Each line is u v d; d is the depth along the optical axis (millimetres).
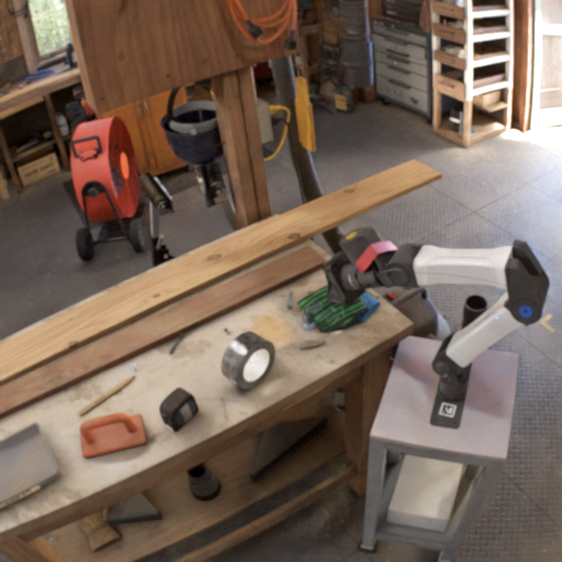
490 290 2522
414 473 1491
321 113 4429
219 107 1459
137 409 1127
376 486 1227
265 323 1297
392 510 1404
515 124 3936
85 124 2930
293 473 1622
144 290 1417
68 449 1049
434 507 1387
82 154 2756
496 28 3288
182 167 3908
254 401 1117
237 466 1663
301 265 1425
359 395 1373
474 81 3460
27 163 4294
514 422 1913
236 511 1530
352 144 3896
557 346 2175
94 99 1177
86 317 1357
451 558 1465
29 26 3659
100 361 1226
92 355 1244
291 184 3514
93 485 974
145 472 1008
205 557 1465
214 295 1370
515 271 806
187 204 3470
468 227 2946
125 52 1152
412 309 1616
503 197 3158
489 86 3517
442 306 2481
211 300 1356
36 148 3998
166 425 1073
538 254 2690
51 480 973
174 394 1066
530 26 3282
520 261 820
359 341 1217
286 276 1396
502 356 1195
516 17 3412
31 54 3805
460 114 3643
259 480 1613
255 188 1611
